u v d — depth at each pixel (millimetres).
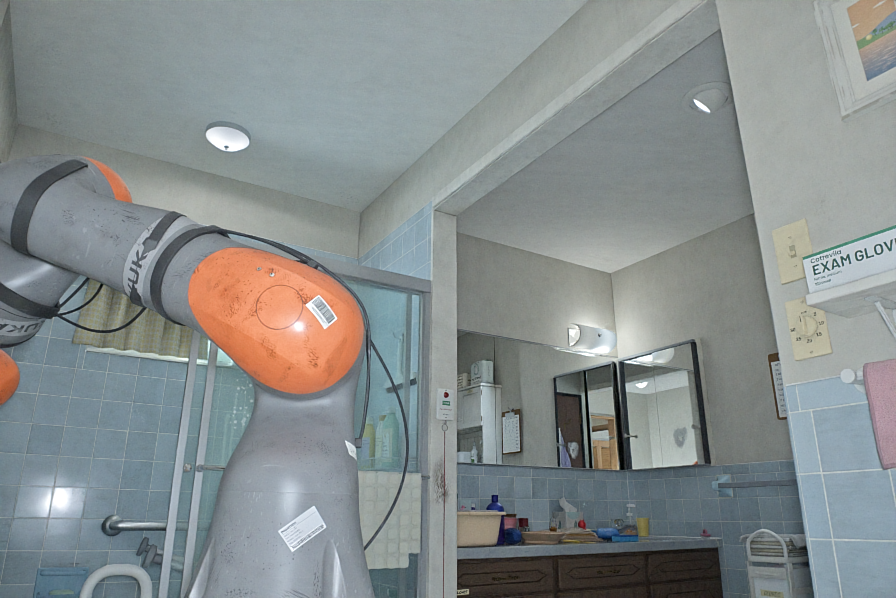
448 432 2256
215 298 737
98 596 2190
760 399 2992
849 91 1124
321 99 2344
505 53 2100
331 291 746
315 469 713
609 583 2599
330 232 3105
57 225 787
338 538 699
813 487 1066
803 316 1122
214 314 735
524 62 2126
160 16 1940
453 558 2128
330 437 771
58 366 2325
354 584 690
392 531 1986
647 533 3364
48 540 2159
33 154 2483
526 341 3482
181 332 2596
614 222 3323
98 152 2621
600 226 3371
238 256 766
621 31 1719
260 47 2077
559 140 2030
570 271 3838
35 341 2307
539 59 2049
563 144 2622
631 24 1689
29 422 2227
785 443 2846
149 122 2482
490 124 2250
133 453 2378
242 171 2846
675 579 2805
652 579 2729
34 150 2489
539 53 2055
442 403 2255
